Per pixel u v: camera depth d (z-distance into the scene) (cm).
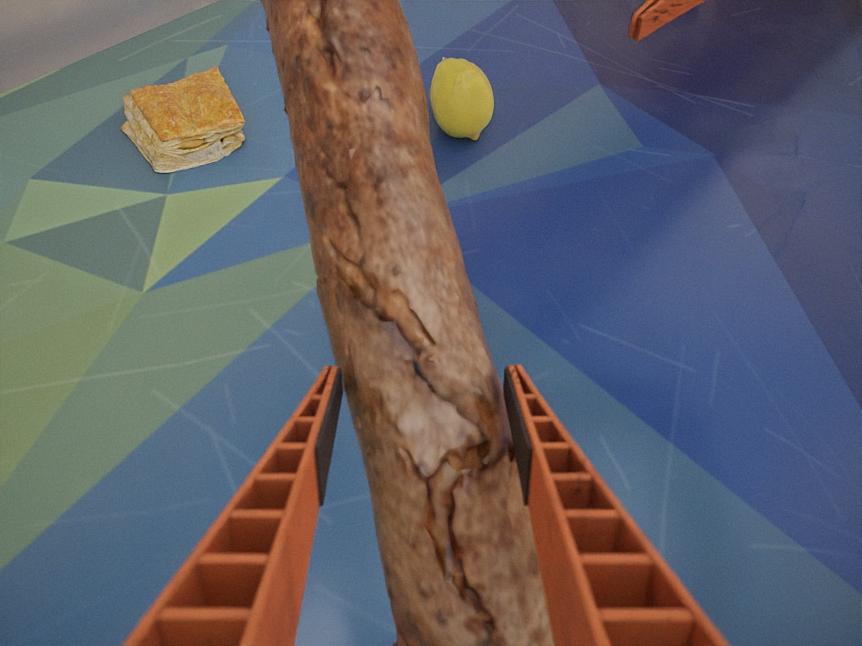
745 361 52.3
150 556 40.4
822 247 60.4
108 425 45.2
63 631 37.7
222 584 11.5
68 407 45.7
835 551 43.9
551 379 50.0
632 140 67.3
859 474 47.3
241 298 52.2
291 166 61.3
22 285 51.3
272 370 48.6
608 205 61.5
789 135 69.8
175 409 46.2
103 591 39.1
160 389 47.0
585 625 10.1
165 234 55.4
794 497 45.9
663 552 43.0
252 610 10.1
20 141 60.5
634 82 73.3
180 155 59.2
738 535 44.0
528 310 53.7
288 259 54.8
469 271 55.6
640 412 48.9
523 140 66.0
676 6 23.5
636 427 48.2
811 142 69.4
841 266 59.2
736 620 40.9
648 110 70.5
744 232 60.8
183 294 52.0
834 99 74.3
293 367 48.9
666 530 43.9
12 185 57.3
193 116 59.5
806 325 55.0
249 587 11.5
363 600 39.9
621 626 10.0
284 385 48.0
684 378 51.0
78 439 44.4
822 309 56.1
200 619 10.1
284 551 11.7
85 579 39.4
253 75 68.8
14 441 44.0
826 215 63.0
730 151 67.5
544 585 13.5
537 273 56.0
